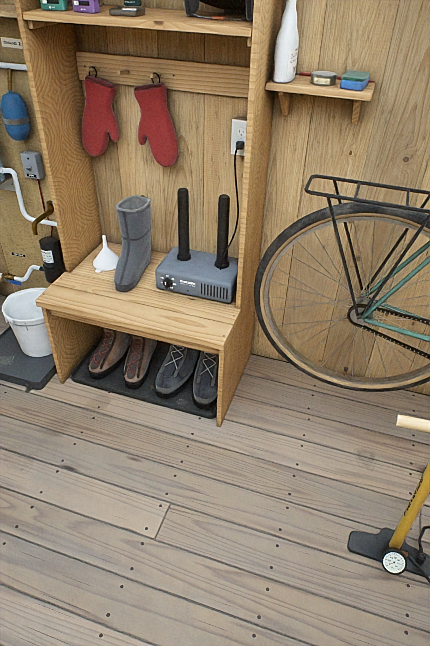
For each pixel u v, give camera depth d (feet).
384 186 4.357
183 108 5.543
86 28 5.353
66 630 4.443
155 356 7.319
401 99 4.804
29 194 6.857
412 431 6.338
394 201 5.414
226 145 5.641
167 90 5.479
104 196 6.590
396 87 4.756
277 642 4.408
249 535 5.194
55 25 5.075
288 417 6.475
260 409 6.573
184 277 5.840
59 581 4.778
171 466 5.859
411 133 4.956
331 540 5.170
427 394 6.844
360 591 4.770
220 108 5.413
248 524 5.290
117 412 6.474
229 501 5.500
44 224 7.096
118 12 4.439
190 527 5.249
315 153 5.377
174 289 5.997
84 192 6.305
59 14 4.488
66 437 6.137
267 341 7.196
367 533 5.189
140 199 6.198
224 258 5.892
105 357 6.856
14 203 7.040
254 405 6.626
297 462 5.927
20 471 5.738
